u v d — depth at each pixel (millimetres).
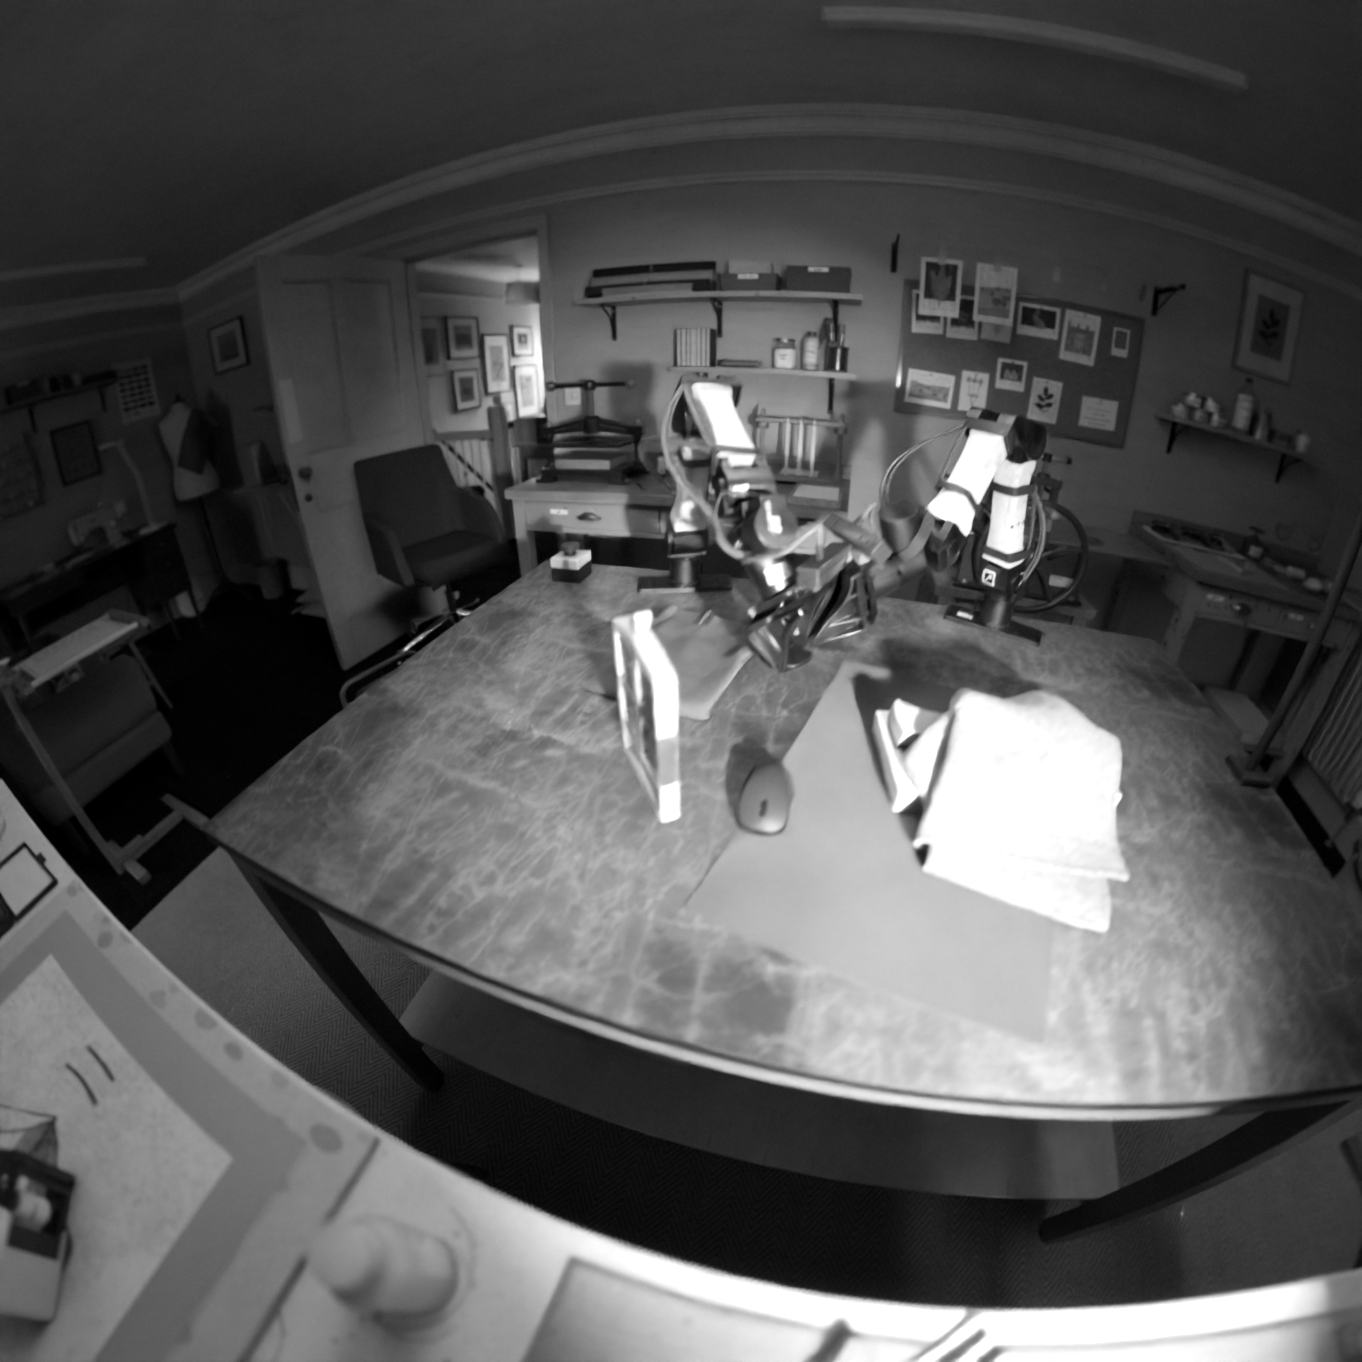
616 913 492
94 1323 97
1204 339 1459
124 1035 263
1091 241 1459
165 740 1729
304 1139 241
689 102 1496
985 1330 156
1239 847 487
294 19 673
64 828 1316
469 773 661
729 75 1287
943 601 1790
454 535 2613
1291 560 1649
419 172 1916
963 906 478
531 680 851
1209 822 531
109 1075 233
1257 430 1451
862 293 1857
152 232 1598
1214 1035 312
